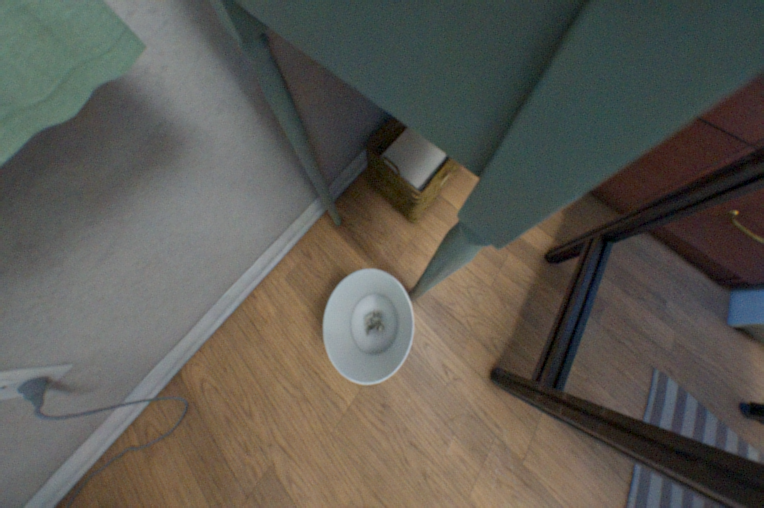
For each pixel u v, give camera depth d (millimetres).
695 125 548
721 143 535
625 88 66
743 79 51
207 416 607
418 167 745
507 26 88
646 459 245
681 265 764
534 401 439
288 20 194
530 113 91
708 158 567
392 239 804
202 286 576
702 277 747
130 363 519
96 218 330
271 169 555
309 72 494
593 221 829
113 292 405
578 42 67
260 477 559
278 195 625
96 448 559
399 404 618
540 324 695
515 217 135
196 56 325
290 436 591
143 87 298
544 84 81
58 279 330
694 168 598
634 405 612
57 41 155
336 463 570
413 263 770
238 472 562
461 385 634
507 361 657
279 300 724
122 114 295
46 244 300
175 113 341
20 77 147
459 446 582
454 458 573
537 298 725
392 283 512
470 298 725
